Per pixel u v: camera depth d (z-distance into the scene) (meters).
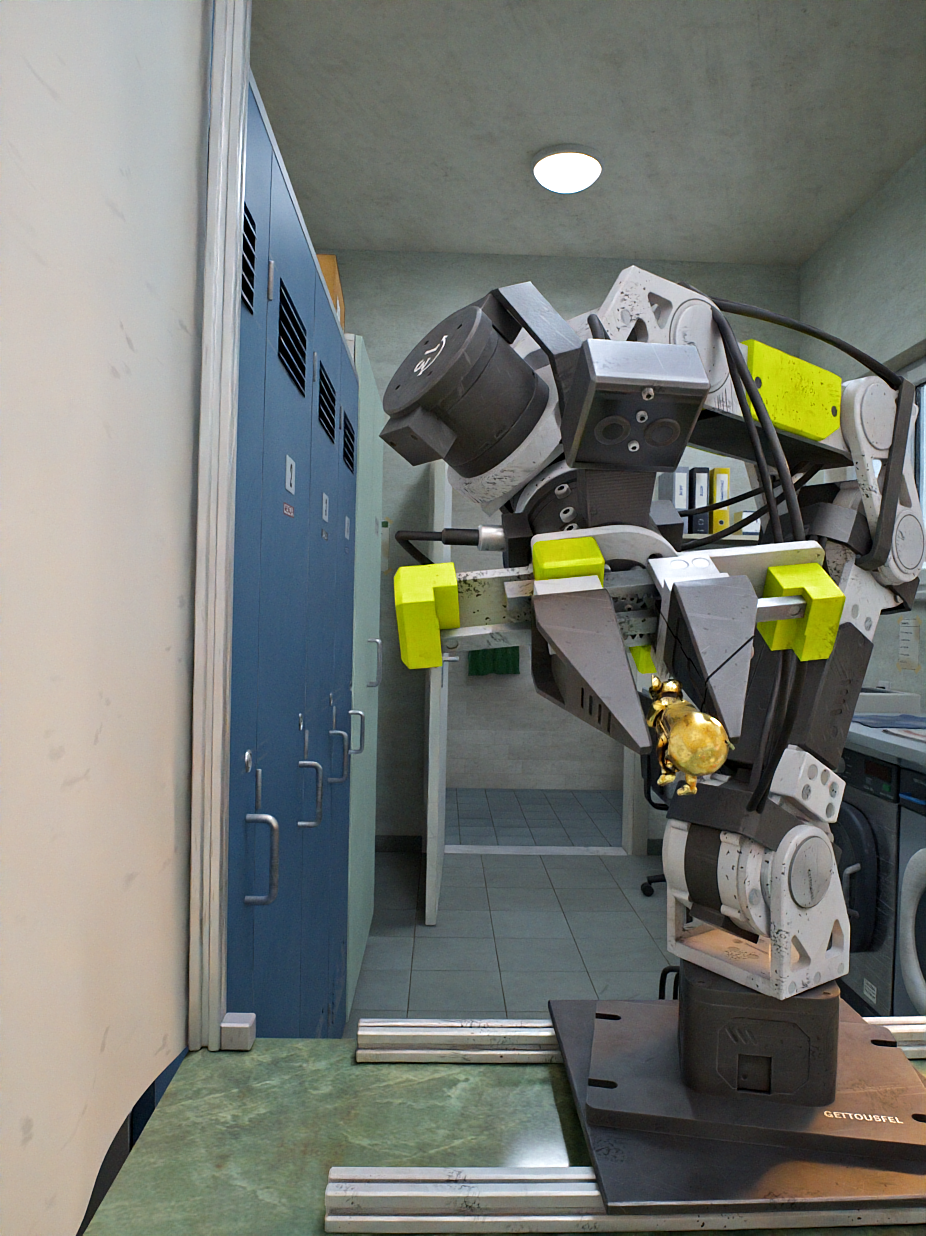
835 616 0.312
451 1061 0.535
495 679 5.980
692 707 0.251
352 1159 0.437
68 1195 0.367
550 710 5.989
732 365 0.379
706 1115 0.422
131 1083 0.475
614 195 3.693
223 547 0.543
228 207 0.544
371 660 2.812
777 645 0.328
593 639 0.269
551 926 3.306
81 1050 0.383
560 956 3.009
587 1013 0.553
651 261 4.354
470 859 4.206
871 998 2.359
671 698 0.262
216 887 0.543
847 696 0.467
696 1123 0.418
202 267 0.560
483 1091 0.505
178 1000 0.537
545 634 0.272
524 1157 0.442
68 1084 0.368
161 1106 0.479
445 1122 0.472
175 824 0.533
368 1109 0.483
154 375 0.490
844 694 0.466
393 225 4.033
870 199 3.630
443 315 4.325
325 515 1.642
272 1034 1.209
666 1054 0.483
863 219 3.693
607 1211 0.369
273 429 1.138
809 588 0.311
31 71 0.328
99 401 0.395
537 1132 0.464
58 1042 0.360
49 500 0.352
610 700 0.254
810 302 4.245
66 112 0.356
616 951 3.063
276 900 1.227
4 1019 0.325
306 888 1.508
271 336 1.109
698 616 0.274
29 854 0.341
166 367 0.510
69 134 0.359
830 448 0.464
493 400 0.337
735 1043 0.438
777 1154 0.404
